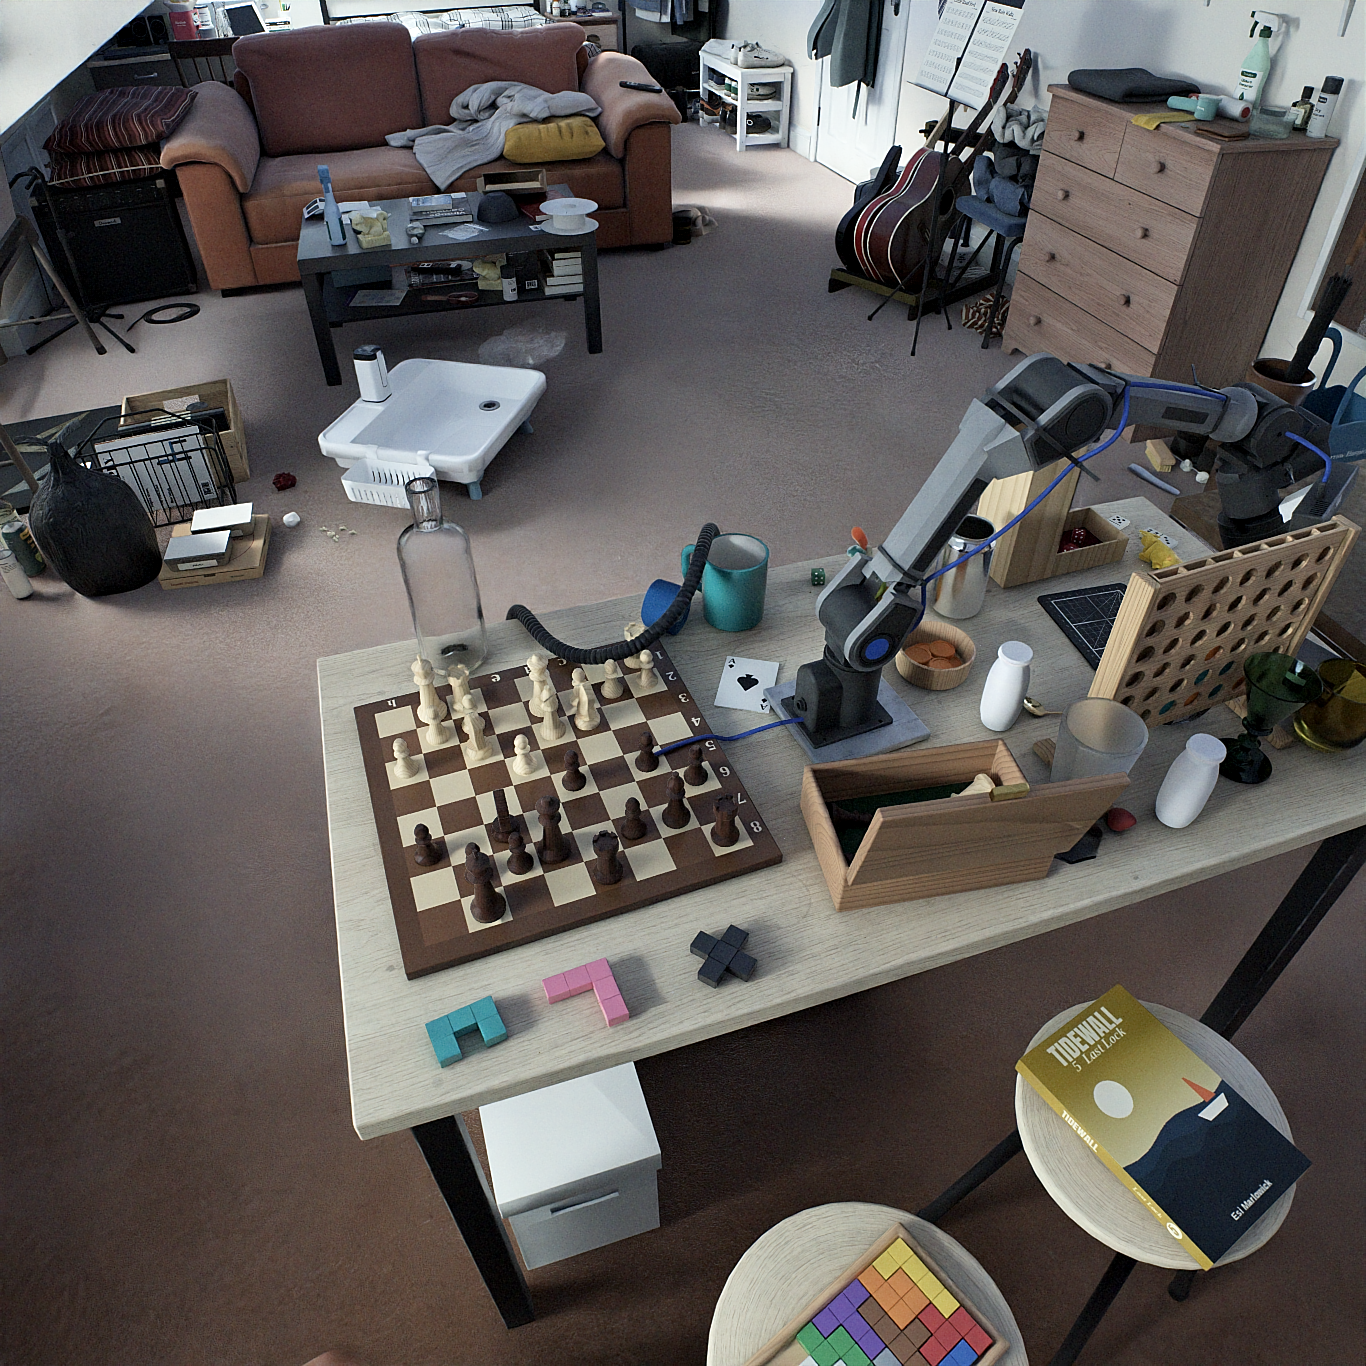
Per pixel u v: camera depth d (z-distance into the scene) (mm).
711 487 2901
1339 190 2641
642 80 4219
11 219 3192
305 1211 1401
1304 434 1015
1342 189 2632
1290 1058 1563
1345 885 1192
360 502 2855
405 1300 1314
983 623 1223
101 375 3550
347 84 4163
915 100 4534
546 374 3489
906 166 3732
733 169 5521
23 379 3541
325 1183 1431
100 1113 1506
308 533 2735
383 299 3480
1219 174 2556
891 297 3867
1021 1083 1076
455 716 1085
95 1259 1344
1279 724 1085
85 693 2243
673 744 1044
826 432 3154
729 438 3125
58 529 2355
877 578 1000
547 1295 1320
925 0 4271
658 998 841
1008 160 3319
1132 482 2922
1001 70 3779
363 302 3462
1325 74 2592
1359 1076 1535
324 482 2942
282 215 3912
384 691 1135
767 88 5740
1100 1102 1035
